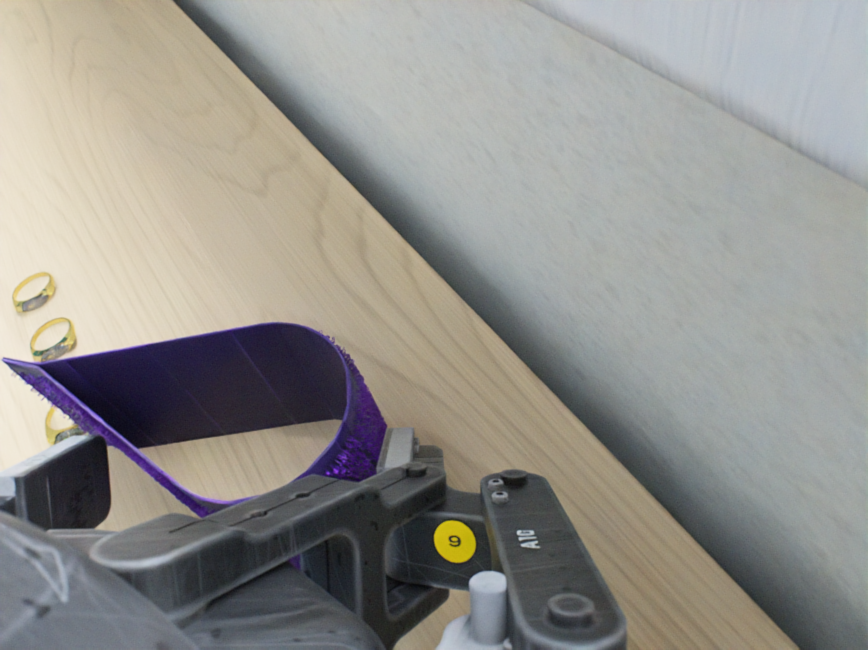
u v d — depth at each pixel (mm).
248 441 211
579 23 74
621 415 222
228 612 81
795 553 172
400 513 115
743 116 62
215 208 280
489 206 219
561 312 217
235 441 212
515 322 261
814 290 116
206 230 273
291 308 239
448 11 170
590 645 70
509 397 202
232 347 177
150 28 387
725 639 154
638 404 205
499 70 165
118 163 313
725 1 55
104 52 381
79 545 102
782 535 173
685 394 176
